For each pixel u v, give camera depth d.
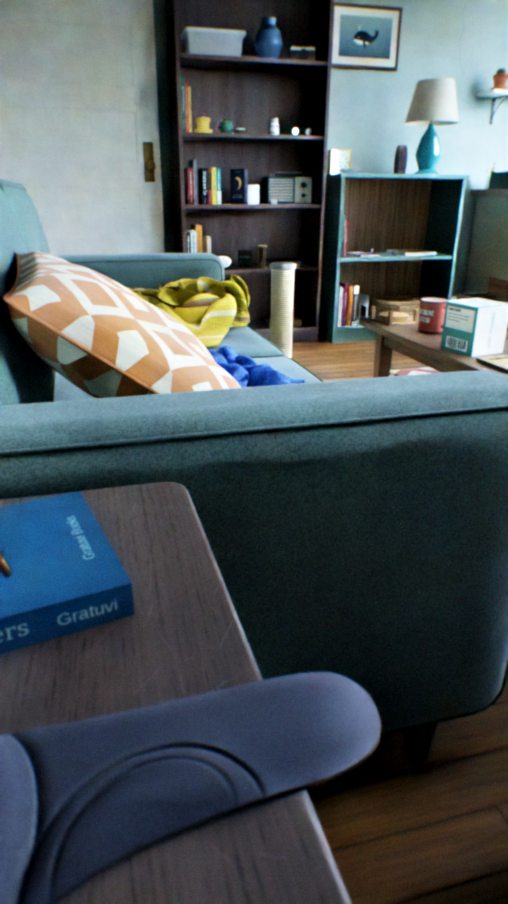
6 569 0.333
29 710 0.288
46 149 3.051
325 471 0.612
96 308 0.745
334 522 0.640
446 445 0.641
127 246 3.322
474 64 3.599
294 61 3.076
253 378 1.151
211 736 0.266
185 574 0.392
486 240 3.819
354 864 0.796
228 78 3.255
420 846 0.819
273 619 0.669
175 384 0.786
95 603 0.340
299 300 3.819
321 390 0.664
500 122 3.769
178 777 0.243
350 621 0.699
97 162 3.139
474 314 1.555
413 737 0.916
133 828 0.228
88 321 0.720
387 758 0.947
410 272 3.944
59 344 0.712
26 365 0.791
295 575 0.656
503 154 3.851
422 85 3.353
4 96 2.911
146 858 0.224
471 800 0.881
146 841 0.227
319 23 3.165
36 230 1.624
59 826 0.227
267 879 0.217
